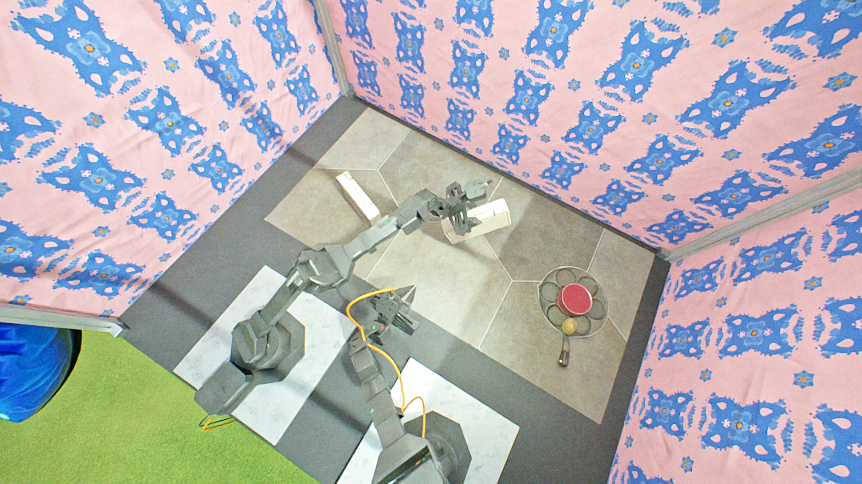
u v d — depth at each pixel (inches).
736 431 23.92
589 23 26.24
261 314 29.30
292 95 42.84
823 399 20.09
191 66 30.42
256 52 35.40
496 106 38.39
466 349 37.63
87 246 30.30
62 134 24.94
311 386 34.62
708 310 32.80
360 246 28.90
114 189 29.88
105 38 24.39
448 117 44.45
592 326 39.18
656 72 26.63
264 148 43.11
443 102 42.54
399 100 47.01
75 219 28.41
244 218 42.32
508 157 44.76
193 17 28.64
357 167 46.46
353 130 49.00
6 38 20.52
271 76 38.56
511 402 35.74
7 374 50.35
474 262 41.88
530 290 40.87
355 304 38.86
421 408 34.45
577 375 37.25
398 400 34.61
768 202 30.80
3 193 23.78
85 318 32.48
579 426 35.25
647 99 28.74
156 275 38.29
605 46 27.00
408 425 33.46
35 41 21.57
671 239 41.41
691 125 28.63
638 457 31.27
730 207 33.29
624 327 39.78
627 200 39.82
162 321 36.80
